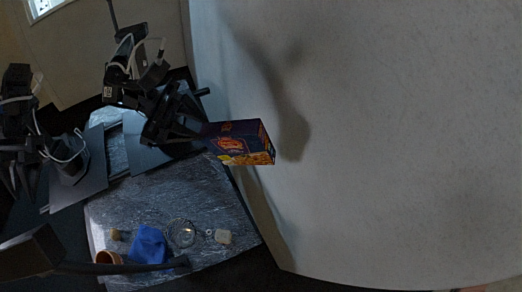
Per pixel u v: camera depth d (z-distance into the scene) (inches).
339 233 14.84
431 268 6.30
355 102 9.75
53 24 34.56
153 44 72.04
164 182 25.89
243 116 29.41
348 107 10.37
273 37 14.76
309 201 18.41
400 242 8.62
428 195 6.65
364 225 11.60
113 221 20.85
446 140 5.41
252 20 16.78
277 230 33.08
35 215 36.18
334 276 17.61
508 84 2.28
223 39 26.59
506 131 2.72
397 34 5.97
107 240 19.00
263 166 28.28
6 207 29.28
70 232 39.30
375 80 8.04
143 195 24.14
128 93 11.40
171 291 38.61
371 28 7.00
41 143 6.03
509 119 2.53
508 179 2.69
